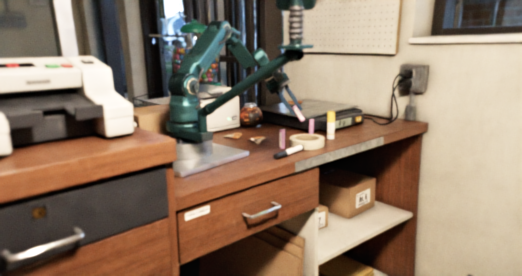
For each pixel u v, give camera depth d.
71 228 0.851
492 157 1.607
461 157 1.684
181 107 1.248
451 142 1.700
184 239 1.078
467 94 1.628
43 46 3.956
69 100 0.963
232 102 1.669
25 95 0.954
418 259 1.900
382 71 1.859
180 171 1.161
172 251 1.022
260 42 2.133
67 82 0.962
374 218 1.796
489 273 1.697
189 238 1.088
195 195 1.061
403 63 1.785
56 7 1.210
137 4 3.507
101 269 0.907
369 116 1.882
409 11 1.733
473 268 1.736
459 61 1.629
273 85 1.538
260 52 1.503
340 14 1.934
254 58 1.511
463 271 1.767
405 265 1.926
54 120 0.931
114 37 3.472
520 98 1.513
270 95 2.186
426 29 1.797
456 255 1.774
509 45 1.510
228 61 2.349
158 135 0.985
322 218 1.695
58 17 1.216
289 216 1.321
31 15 3.865
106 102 0.952
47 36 3.964
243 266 1.684
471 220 1.703
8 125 0.824
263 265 1.600
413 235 1.869
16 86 0.904
